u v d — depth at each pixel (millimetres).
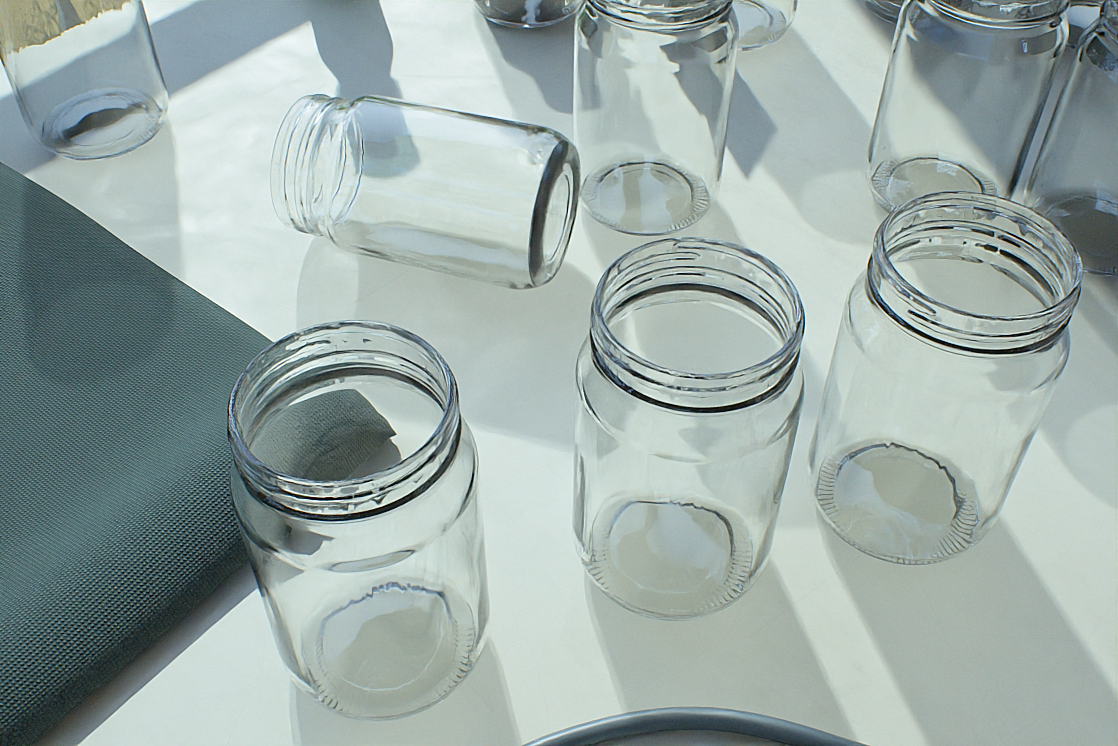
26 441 509
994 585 468
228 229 618
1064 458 513
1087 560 476
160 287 573
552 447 516
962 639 451
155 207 630
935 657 446
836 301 582
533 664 443
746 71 724
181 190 640
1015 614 459
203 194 638
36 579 447
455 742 421
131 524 461
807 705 432
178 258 602
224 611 458
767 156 664
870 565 474
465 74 721
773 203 635
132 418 517
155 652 446
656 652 447
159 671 440
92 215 625
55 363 540
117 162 658
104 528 462
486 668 442
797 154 665
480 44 744
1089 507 495
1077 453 515
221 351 543
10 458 503
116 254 590
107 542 455
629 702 432
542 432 522
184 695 434
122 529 460
